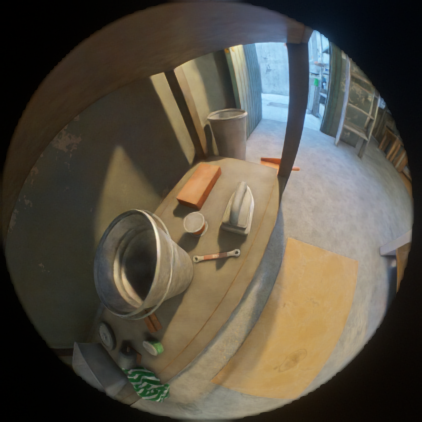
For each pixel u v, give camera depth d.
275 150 0.869
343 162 0.591
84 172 0.264
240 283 0.313
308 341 0.187
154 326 0.273
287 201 0.607
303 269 0.397
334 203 0.485
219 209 0.473
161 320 0.290
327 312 0.228
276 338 0.265
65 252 0.236
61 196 0.205
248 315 0.376
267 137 1.008
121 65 0.077
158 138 0.481
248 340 0.300
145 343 0.201
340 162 0.603
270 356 0.215
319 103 0.900
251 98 0.802
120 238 0.293
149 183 0.543
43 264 0.132
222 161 0.631
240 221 0.363
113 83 0.128
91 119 0.204
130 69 0.112
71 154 0.197
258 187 0.477
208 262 0.375
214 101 0.661
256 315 0.365
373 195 0.332
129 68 0.105
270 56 1.409
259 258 0.336
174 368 0.166
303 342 0.196
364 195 0.385
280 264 0.456
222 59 0.467
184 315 0.292
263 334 0.298
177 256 0.263
